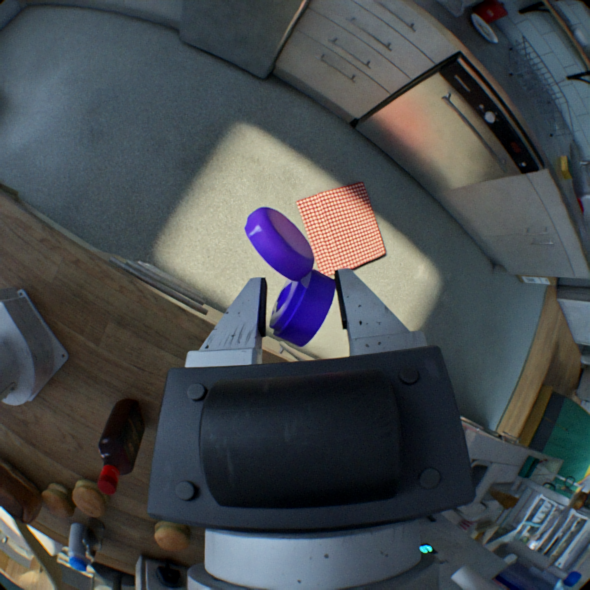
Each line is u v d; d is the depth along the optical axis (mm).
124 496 368
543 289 2295
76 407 341
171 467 71
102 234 1099
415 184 1602
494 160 922
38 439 313
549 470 1025
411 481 61
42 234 309
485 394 2027
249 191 1300
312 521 58
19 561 481
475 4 620
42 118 893
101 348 354
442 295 1729
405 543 51
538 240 1246
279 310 140
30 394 254
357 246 1486
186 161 1193
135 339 370
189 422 81
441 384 79
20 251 297
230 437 61
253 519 60
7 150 836
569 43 418
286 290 142
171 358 389
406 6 548
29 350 255
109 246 1116
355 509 59
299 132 1350
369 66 913
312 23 793
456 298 1779
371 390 65
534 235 1239
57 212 1008
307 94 1345
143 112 1093
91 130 1015
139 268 588
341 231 1450
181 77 1126
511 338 2095
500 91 640
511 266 1672
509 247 1506
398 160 1399
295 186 1367
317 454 57
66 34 805
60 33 782
